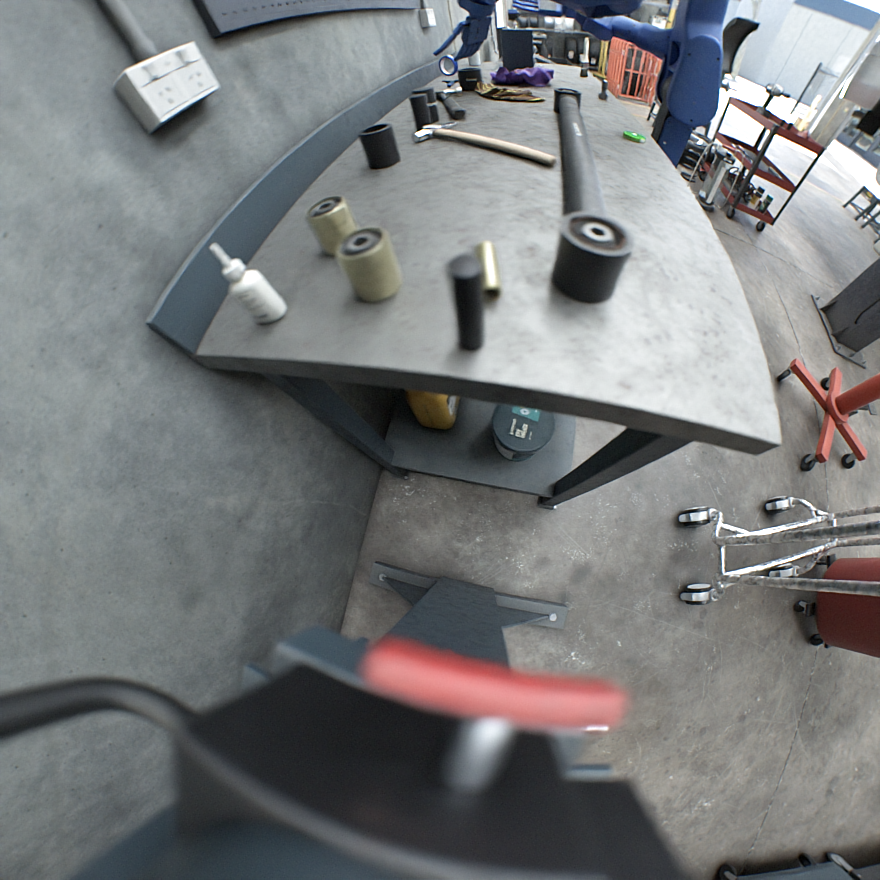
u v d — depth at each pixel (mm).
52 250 124
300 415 633
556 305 250
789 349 969
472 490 1098
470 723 56
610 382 219
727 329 211
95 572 220
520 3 339
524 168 341
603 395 217
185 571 371
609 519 971
